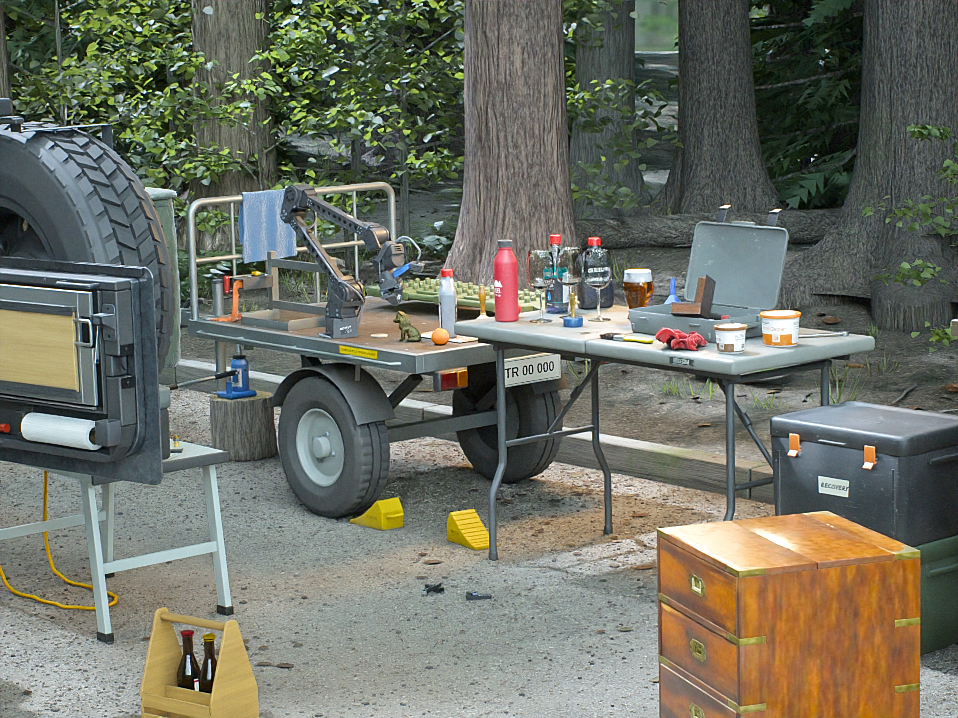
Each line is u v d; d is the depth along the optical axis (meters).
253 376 10.548
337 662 6.462
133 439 5.538
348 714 5.998
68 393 5.535
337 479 8.143
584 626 6.746
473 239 11.728
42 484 8.909
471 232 11.738
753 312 7.112
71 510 8.443
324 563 7.576
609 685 6.187
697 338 6.806
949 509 6.402
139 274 5.479
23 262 5.732
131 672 6.417
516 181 11.562
